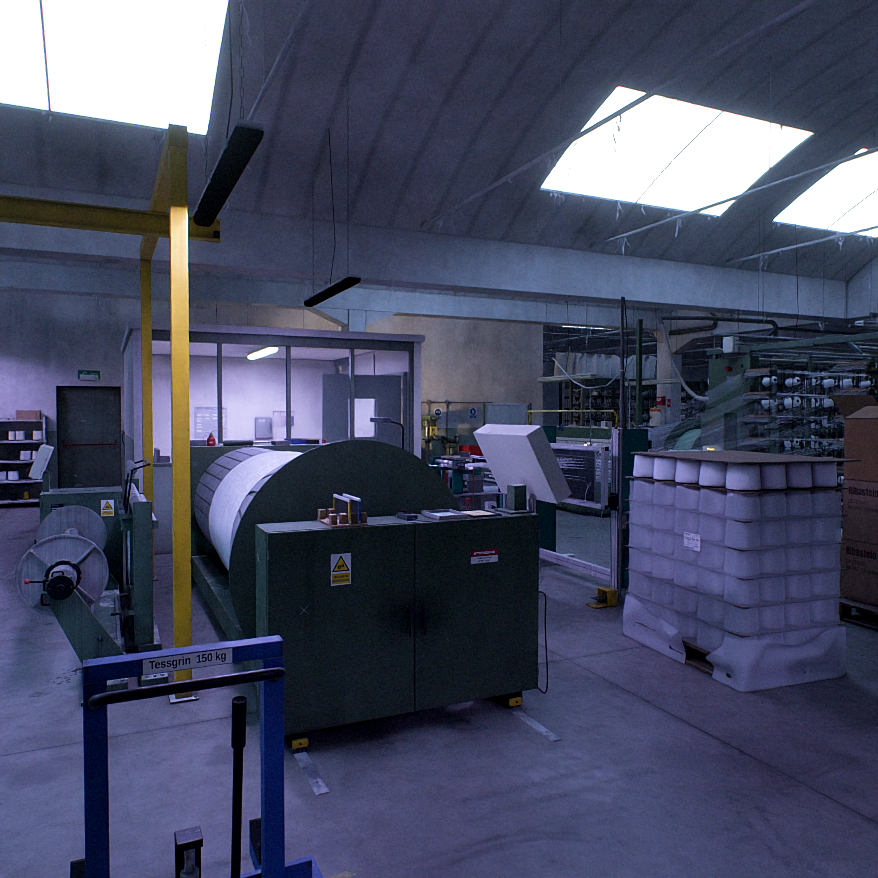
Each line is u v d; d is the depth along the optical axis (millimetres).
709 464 4474
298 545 3385
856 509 5657
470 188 8152
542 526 7622
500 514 3869
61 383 12851
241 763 1631
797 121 8030
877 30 6622
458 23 6100
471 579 3778
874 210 10200
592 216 9016
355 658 3520
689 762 3345
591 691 4200
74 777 3201
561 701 4054
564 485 3887
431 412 15909
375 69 6472
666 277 10134
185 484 4031
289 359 8855
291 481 3713
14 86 6030
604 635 5264
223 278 11464
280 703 1808
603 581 6963
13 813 2912
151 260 7334
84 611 4222
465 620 3770
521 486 4007
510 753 3432
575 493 6584
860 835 2767
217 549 5062
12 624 5521
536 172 8142
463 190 8155
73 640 4203
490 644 3837
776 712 3907
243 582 3626
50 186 6903
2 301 12435
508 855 2639
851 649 4957
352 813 2915
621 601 6206
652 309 15081
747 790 3097
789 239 10382
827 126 8192
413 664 3652
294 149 7170
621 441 6190
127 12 5612
